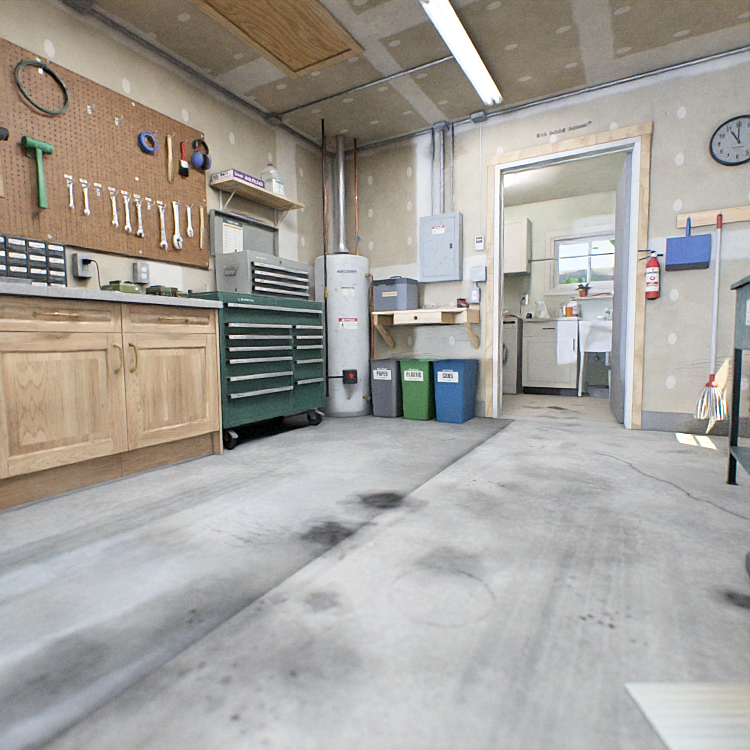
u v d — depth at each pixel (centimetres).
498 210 370.0
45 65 226.1
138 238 273.5
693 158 304.2
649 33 272.0
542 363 531.1
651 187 317.2
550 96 341.8
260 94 334.7
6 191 215.8
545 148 348.3
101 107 252.6
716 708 81.9
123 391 216.9
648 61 299.7
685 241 302.5
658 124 312.6
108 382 210.9
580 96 335.2
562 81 322.0
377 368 393.2
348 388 399.0
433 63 296.8
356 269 394.7
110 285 222.1
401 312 383.8
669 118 309.2
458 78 316.9
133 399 221.4
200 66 299.9
